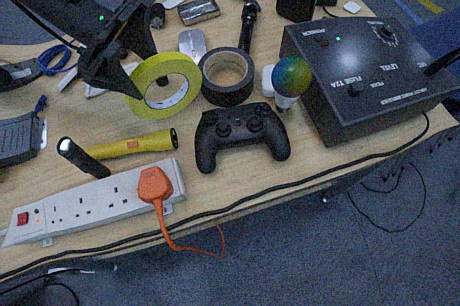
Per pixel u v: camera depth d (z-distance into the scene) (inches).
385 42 16.72
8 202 15.89
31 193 16.13
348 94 14.80
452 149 51.91
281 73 14.00
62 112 18.83
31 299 40.74
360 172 32.97
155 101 18.89
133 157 17.14
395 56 16.17
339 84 15.09
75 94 19.45
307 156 16.90
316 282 42.82
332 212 47.63
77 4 9.75
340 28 17.07
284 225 46.92
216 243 45.93
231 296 42.37
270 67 18.47
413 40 17.10
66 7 9.29
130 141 16.41
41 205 14.40
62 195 14.73
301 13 20.52
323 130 16.37
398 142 17.16
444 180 48.87
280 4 21.07
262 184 16.21
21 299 41.78
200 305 41.80
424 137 17.28
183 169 16.73
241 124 15.89
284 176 16.39
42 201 14.53
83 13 9.68
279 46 20.76
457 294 40.74
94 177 16.63
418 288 40.62
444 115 18.08
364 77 15.30
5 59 21.74
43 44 22.72
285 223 47.05
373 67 15.64
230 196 15.95
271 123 15.89
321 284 42.63
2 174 16.80
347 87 15.00
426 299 40.09
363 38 16.73
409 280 41.11
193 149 17.28
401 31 17.49
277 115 16.44
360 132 15.97
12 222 13.96
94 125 18.21
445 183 48.58
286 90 14.30
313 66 15.66
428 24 33.78
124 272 43.99
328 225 46.71
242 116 16.13
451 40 31.90
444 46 31.57
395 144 17.10
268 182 16.25
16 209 14.29
